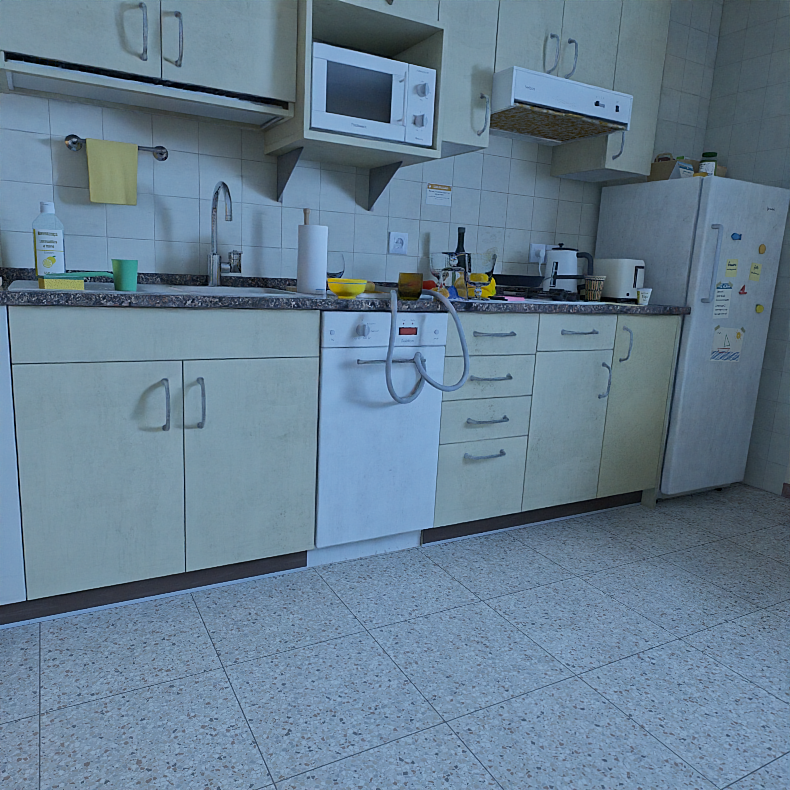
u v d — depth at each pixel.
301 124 1.944
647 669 1.653
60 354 1.569
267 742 1.335
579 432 2.499
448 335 2.112
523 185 2.850
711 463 2.895
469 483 2.279
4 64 1.622
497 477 2.338
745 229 2.689
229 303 1.704
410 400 2.032
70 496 1.644
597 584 2.099
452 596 1.974
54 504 1.629
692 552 2.386
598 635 1.799
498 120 2.490
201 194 2.203
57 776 1.222
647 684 1.591
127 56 1.730
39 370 1.554
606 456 2.601
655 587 2.098
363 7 1.947
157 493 1.750
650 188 2.790
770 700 1.554
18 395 1.542
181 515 1.794
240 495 1.868
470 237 2.768
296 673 1.565
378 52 2.347
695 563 2.294
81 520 1.668
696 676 1.634
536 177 2.876
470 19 2.202
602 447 2.580
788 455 3.052
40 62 1.820
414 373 2.066
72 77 1.696
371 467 2.057
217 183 2.025
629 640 1.782
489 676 1.591
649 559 2.307
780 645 1.795
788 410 3.041
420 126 2.111
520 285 2.600
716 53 3.276
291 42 1.930
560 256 2.740
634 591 2.064
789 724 1.472
